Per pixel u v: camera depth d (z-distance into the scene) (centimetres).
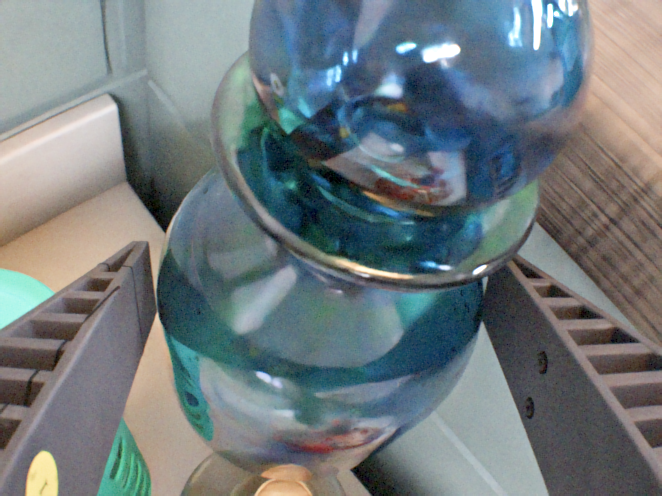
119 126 41.6
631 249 11.8
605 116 11.0
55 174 40.3
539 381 10.2
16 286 16.0
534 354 10.6
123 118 44.2
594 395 8.1
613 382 8.3
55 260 42.2
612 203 11.7
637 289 12.1
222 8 28.6
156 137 45.8
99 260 43.0
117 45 38.4
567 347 9.2
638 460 6.7
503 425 27.3
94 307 9.9
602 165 11.4
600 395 7.9
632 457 6.9
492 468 30.1
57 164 39.7
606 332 10.0
